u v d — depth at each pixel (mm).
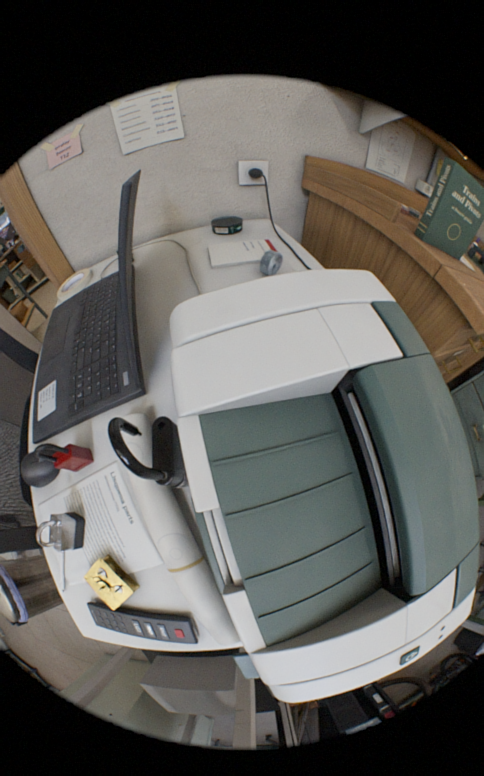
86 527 215
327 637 69
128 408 271
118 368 272
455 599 53
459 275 173
